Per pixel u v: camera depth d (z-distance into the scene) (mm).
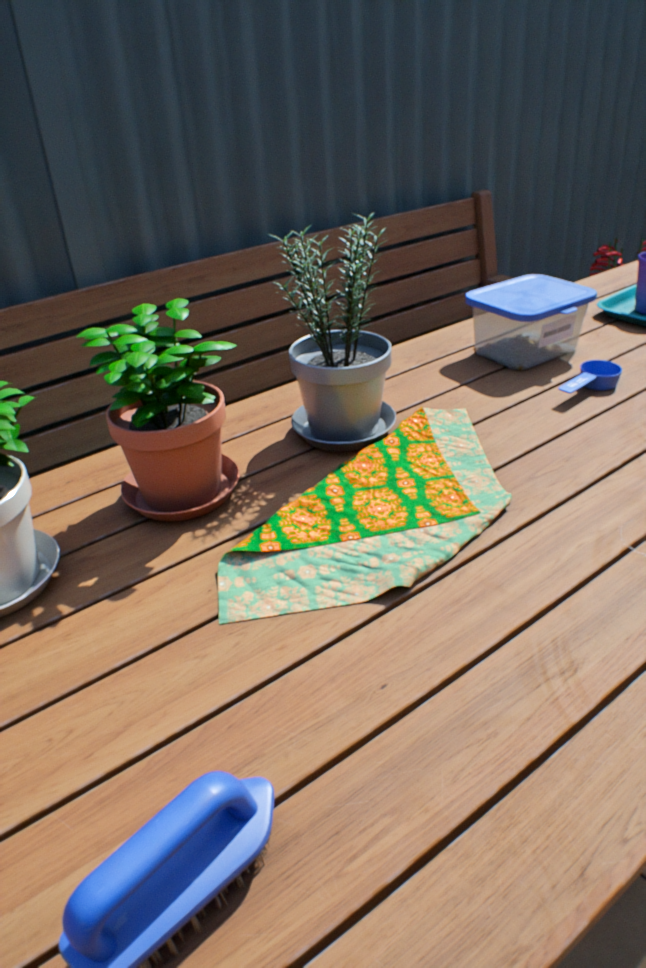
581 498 793
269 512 807
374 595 667
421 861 459
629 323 1254
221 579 705
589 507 777
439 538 738
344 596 675
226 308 1459
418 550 721
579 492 813
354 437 915
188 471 773
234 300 1465
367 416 902
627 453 870
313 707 565
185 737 546
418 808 483
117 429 742
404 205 1762
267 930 418
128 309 1336
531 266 2186
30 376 1259
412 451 899
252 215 1503
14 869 458
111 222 1333
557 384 1058
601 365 1059
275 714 561
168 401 752
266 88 1408
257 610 665
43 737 552
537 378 1073
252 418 1013
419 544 734
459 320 2048
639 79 2124
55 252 1284
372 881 441
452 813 478
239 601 678
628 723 531
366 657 608
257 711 565
